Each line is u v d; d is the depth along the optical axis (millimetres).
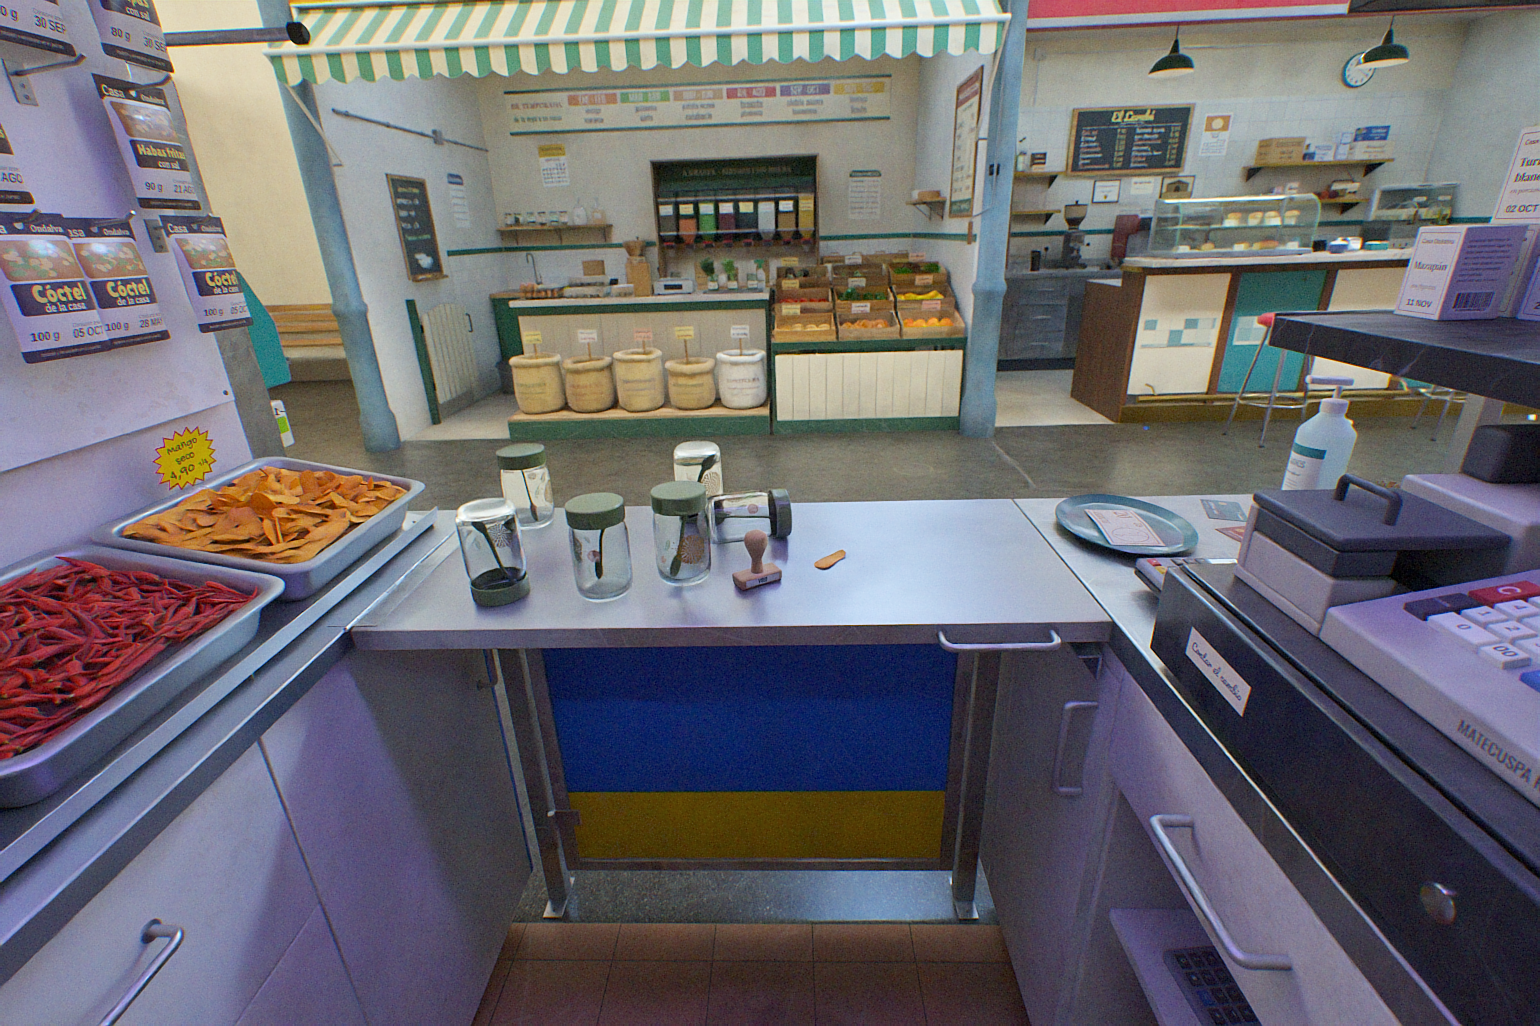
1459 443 868
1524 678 444
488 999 1321
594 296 5053
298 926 783
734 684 1291
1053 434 4680
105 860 551
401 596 924
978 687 1269
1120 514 1084
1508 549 540
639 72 6318
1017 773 1193
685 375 4841
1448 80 6158
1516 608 496
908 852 1437
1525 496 572
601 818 1426
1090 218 6658
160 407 944
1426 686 469
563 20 3728
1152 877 910
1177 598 677
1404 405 4775
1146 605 842
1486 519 557
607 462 4432
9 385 762
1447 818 402
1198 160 6445
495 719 1307
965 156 4681
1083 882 932
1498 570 548
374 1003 920
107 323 832
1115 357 4862
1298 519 583
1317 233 6648
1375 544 538
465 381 5885
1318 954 508
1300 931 526
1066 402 5487
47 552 776
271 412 1173
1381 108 6246
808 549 1020
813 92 6326
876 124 6419
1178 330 4643
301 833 791
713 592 908
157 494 959
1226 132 6351
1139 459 4138
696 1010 1290
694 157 6568
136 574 783
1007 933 1268
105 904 566
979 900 1480
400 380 5055
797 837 1430
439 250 5660
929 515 1125
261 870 731
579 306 5061
